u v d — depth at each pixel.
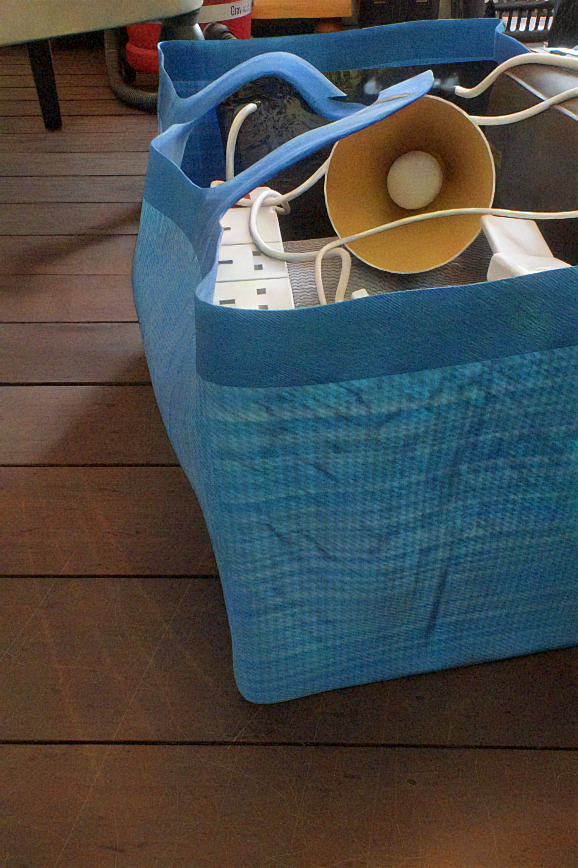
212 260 0.413
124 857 0.420
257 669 0.456
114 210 1.217
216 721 0.483
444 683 0.502
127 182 1.324
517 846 0.419
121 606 0.560
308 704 0.491
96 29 1.008
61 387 0.802
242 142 0.648
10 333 0.900
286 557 0.404
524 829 0.426
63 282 1.007
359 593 0.425
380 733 0.474
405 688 0.499
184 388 0.380
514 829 0.426
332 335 0.307
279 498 0.371
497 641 0.494
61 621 0.551
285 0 2.150
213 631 0.540
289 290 0.456
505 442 0.375
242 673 0.463
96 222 1.177
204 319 0.308
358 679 0.489
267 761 0.461
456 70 0.736
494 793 0.443
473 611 0.469
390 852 0.418
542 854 0.416
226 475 0.358
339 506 0.380
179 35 1.134
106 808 0.441
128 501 0.654
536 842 0.421
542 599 0.470
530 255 0.451
